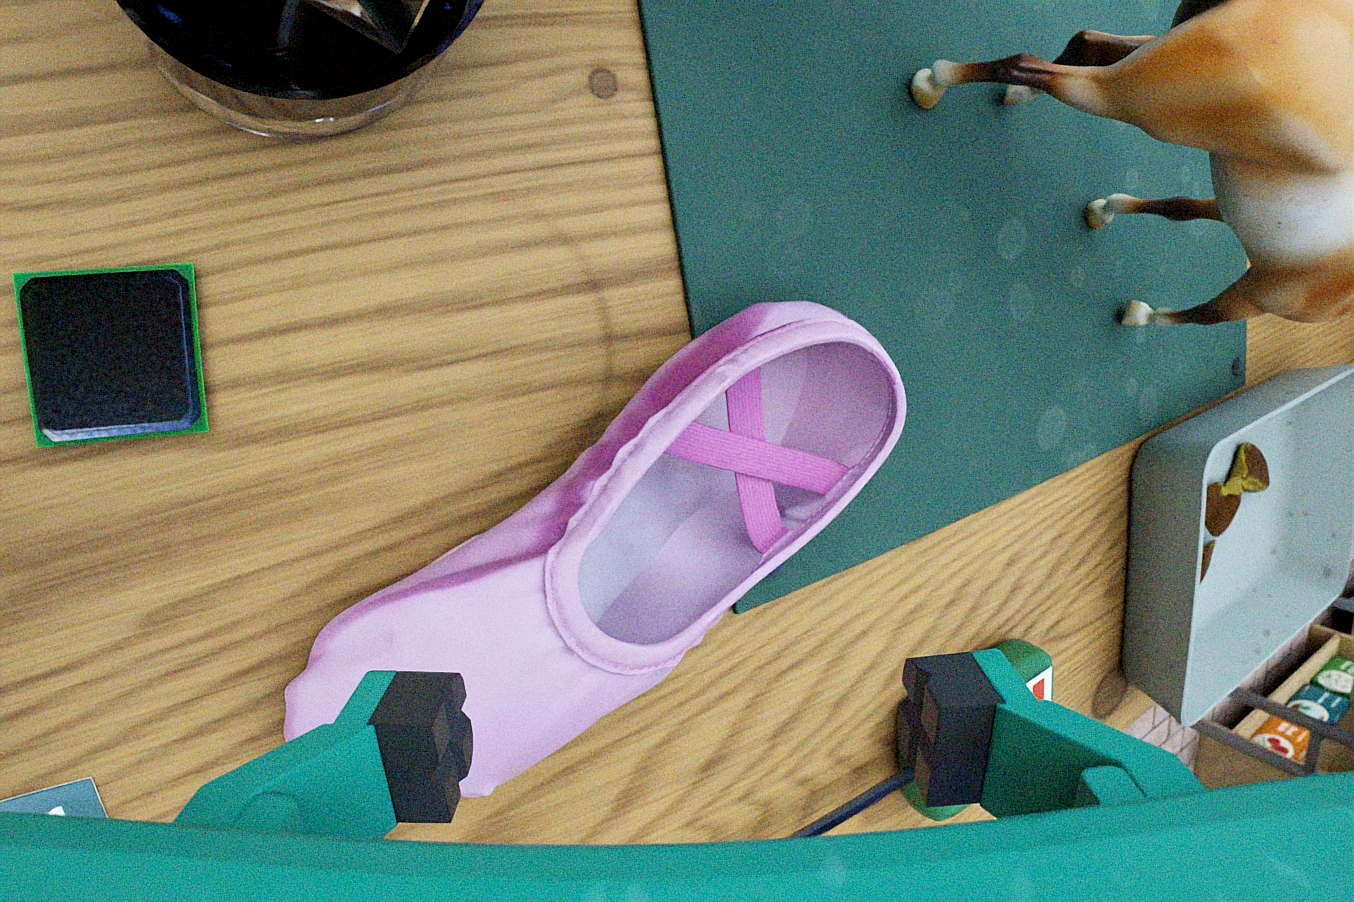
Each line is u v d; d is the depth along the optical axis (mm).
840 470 215
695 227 222
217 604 184
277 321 180
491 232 200
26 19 144
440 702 107
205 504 179
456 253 197
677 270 225
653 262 222
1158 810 66
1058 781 92
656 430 187
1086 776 82
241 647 188
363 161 183
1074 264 300
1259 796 66
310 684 181
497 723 183
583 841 245
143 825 69
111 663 174
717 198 224
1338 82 155
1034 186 282
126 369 161
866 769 299
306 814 91
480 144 195
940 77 230
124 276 159
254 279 176
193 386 170
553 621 179
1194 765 2481
